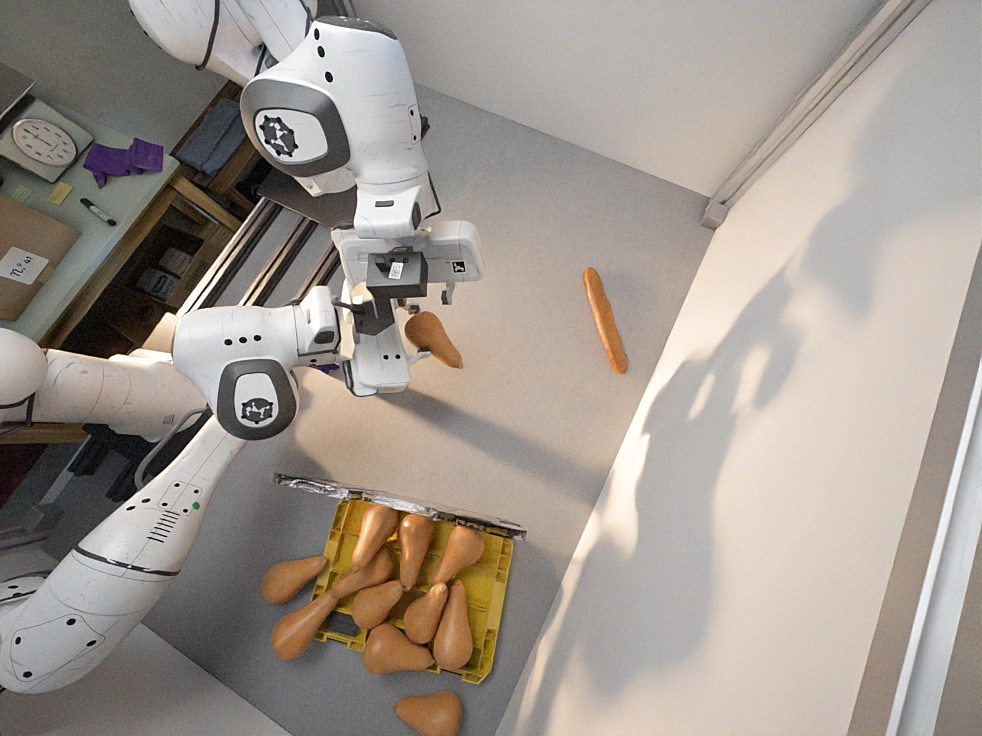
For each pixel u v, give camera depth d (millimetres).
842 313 303
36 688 362
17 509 1619
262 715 627
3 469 1664
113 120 1285
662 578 366
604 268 789
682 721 260
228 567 688
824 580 212
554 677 495
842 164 417
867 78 459
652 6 555
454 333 772
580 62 683
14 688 356
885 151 352
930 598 134
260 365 434
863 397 246
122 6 1184
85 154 1069
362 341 515
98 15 1147
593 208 823
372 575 604
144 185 1033
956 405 155
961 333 167
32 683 359
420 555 618
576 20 623
